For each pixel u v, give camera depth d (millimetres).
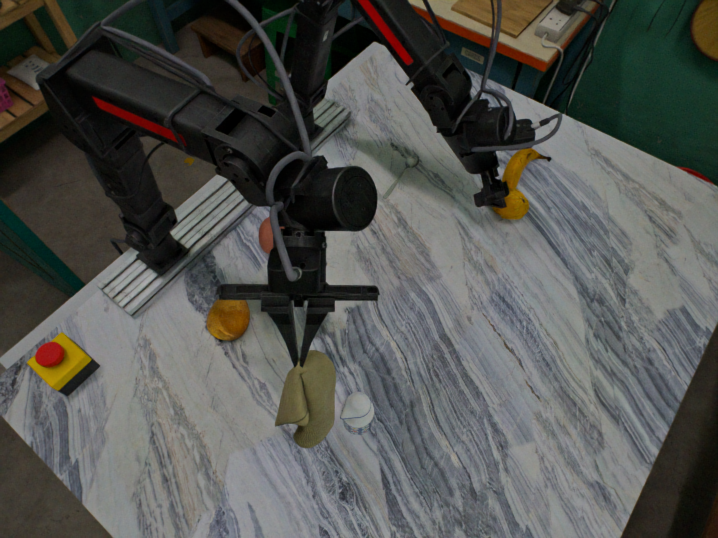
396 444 796
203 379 851
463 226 1007
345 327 898
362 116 1165
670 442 1513
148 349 879
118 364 865
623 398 831
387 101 1190
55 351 794
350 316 909
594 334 889
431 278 947
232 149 458
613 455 786
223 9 2352
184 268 947
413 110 1174
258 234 1000
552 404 827
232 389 842
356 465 781
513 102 1186
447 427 809
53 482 1466
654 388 839
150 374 856
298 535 733
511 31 1284
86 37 531
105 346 882
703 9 1399
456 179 1069
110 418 819
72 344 827
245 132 464
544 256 971
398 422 813
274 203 475
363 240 992
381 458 786
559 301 922
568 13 1274
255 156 458
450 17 1335
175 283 945
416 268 958
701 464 1482
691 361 863
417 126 1148
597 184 1060
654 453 787
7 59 1955
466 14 1329
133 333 894
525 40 1285
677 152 1797
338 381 848
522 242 987
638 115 1788
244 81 2330
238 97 488
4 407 829
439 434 804
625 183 1061
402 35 727
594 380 847
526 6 1338
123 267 928
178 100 495
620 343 880
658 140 1808
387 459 785
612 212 1023
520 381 847
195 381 849
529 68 1311
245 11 456
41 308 1750
